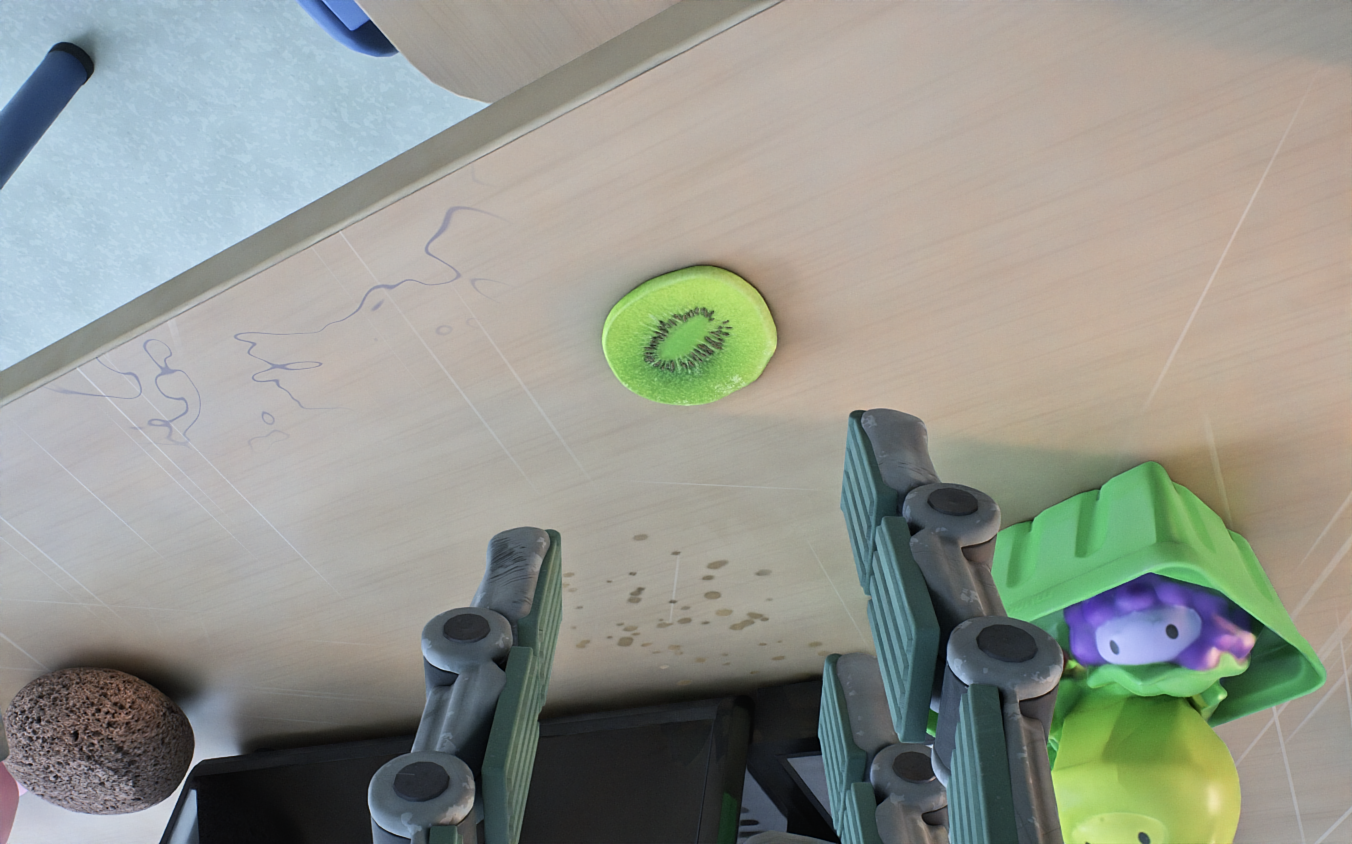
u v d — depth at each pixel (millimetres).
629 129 334
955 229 342
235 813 583
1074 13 293
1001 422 392
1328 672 460
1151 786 364
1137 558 361
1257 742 498
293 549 497
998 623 179
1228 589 356
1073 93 308
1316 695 471
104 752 557
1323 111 302
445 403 422
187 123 1334
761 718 503
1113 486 397
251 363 422
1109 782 368
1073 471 403
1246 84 300
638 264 367
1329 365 357
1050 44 300
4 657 596
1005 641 175
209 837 580
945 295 359
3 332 1617
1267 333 352
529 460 437
